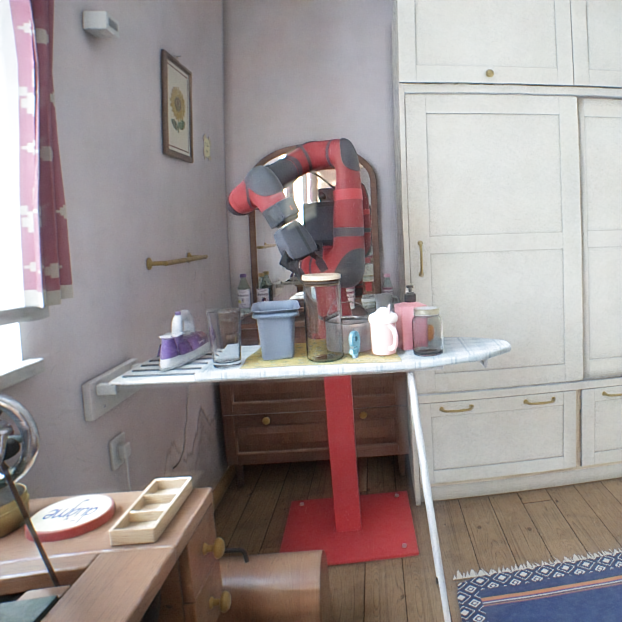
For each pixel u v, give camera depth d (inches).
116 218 61.38
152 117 72.61
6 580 26.61
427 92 89.42
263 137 111.64
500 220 93.17
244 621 52.43
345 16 113.30
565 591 67.30
